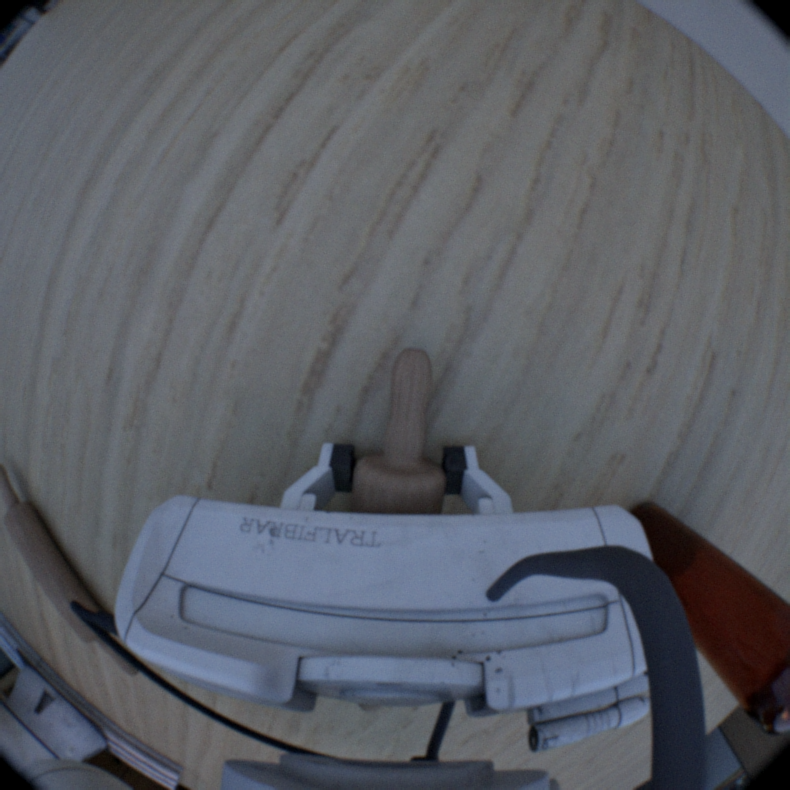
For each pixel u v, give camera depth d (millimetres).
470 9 149
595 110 156
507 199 169
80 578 222
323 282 180
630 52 143
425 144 168
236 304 184
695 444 177
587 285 172
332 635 95
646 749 222
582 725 68
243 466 194
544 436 182
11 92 164
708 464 177
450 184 170
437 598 103
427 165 169
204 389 190
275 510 131
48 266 189
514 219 170
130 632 76
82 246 185
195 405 192
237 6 154
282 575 109
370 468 155
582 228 168
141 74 166
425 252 175
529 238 171
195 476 197
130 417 196
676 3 94
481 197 170
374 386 184
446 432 185
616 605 93
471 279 175
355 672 74
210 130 172
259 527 124
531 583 105
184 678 79
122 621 79
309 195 175
